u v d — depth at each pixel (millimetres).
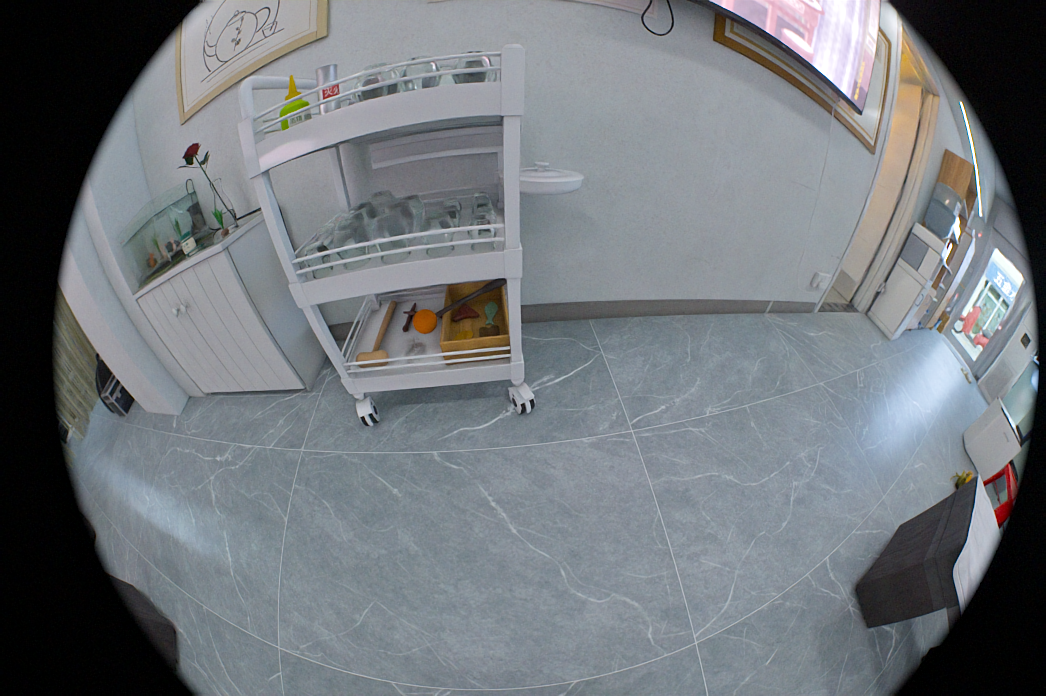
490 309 847
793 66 392
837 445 682
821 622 285
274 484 544
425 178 663
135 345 339
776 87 477
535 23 394
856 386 886
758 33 300
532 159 679
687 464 693
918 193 619
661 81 524
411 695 254
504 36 414
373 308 851
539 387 872
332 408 761
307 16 198
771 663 256
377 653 312
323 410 751
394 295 909
